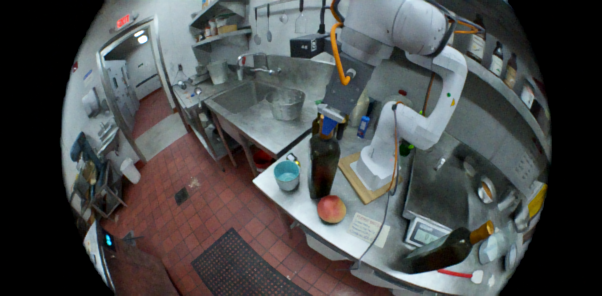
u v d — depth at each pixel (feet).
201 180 4.912
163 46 3.856
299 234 3.761
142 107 11.339
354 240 1.178
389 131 1.216
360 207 1.441
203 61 6.103
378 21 0.390
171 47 4.245
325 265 3.069
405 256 0.968
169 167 5.193
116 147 3.077
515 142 0.740
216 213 4.018
